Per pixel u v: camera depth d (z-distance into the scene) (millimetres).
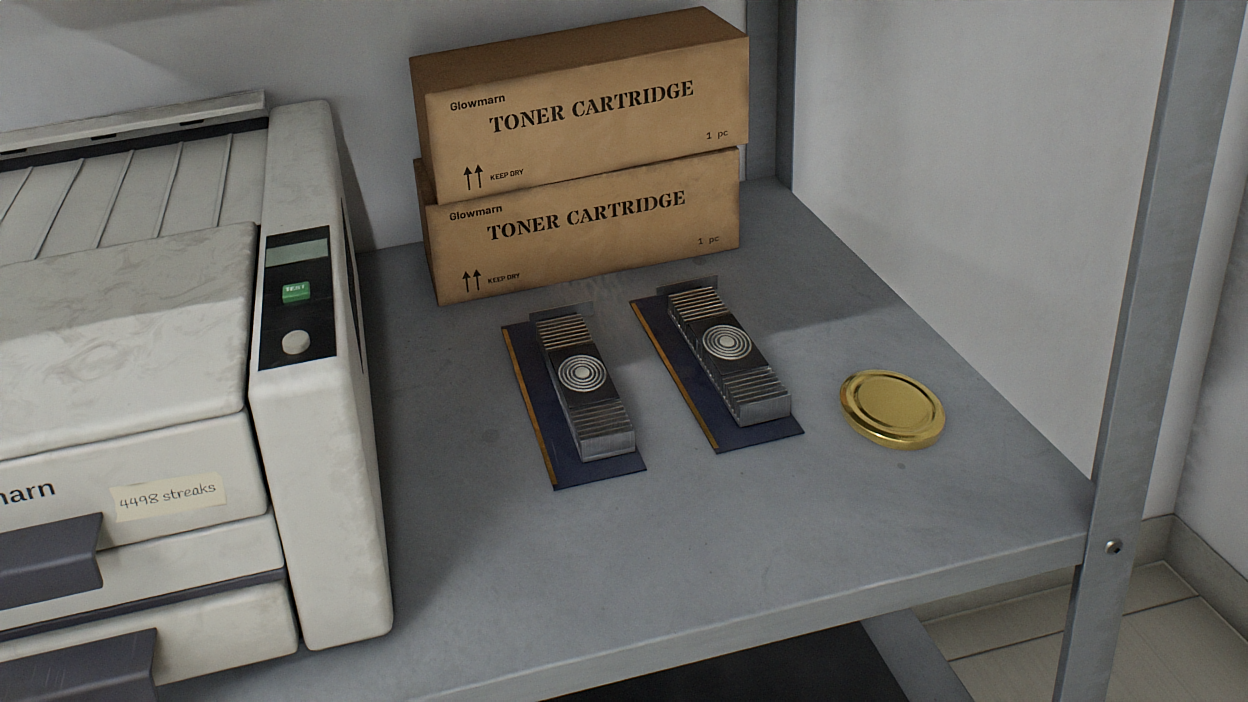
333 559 498
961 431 628
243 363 481
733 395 654
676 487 610
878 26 938
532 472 634
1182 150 460
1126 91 1020
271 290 534
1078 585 609
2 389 478
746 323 755
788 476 609
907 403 644
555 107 771
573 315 747
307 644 518
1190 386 1195
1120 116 1030
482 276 814
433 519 606
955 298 1076
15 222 660
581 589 548
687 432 653
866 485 596
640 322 763
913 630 807
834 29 930
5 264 595
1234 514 1177
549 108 770
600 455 633
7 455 442
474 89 750
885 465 609
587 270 831
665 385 698
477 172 775
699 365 709
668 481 615
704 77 792
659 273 830
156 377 474
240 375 471
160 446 455
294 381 461
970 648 1212
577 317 748
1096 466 577
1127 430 521
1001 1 954
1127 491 538
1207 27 438
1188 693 1134
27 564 436
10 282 573
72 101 820
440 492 626
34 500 453
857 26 934
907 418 631
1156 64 1015
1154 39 1003
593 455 631
